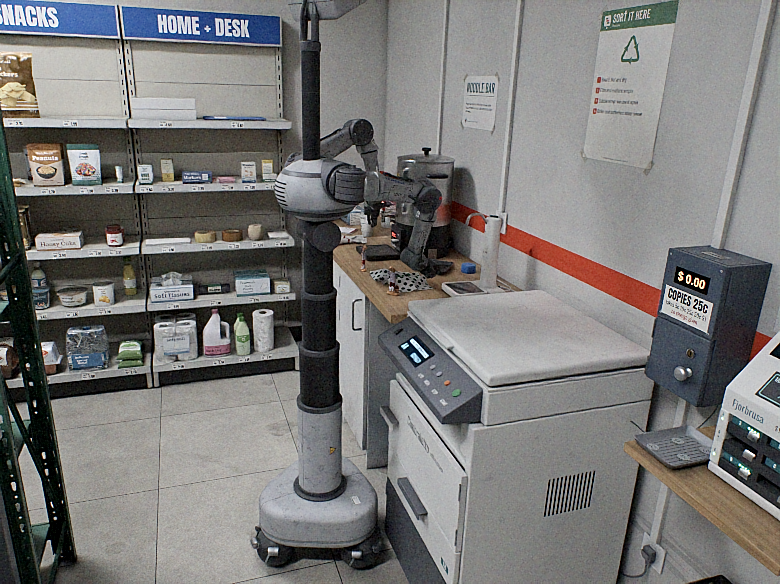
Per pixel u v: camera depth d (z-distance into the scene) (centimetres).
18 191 287.5
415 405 192.9
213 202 347.2
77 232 311.0
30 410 189.8
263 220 359.7
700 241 150.8
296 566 212.1
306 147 173.1
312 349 191.3
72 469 260.7
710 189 146.7
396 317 203.1
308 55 165.0
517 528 163.7
